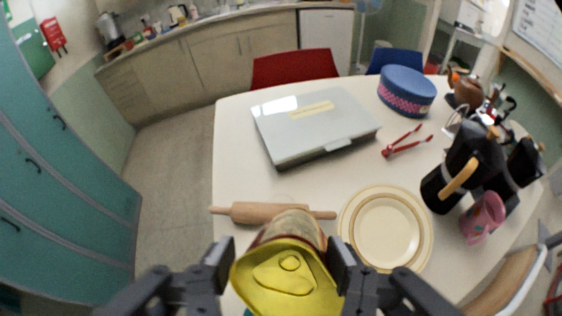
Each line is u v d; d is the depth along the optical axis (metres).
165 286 0.063
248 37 1.325
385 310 0.063
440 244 0.261
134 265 0.944
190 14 1.421
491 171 0.159
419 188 0.336
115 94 1.371
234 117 0.534
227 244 0.102
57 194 0.489
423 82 0.446
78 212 0.611
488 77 0.794
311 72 0.753
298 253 0.090
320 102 0.459
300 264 0.091
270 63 0.690
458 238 0.255
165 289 0.063
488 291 0.184
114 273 0.732
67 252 0.460
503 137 0.206
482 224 0.200
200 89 1.657
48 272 0.302
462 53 1.936
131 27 1.278
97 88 1.175
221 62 1.493
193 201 1.226
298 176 0.394
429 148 0.398
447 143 0.401
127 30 1.283
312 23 1.319
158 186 1.333
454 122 0.448
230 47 1.399
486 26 1.442
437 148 0.395
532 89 0.388
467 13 1.037
